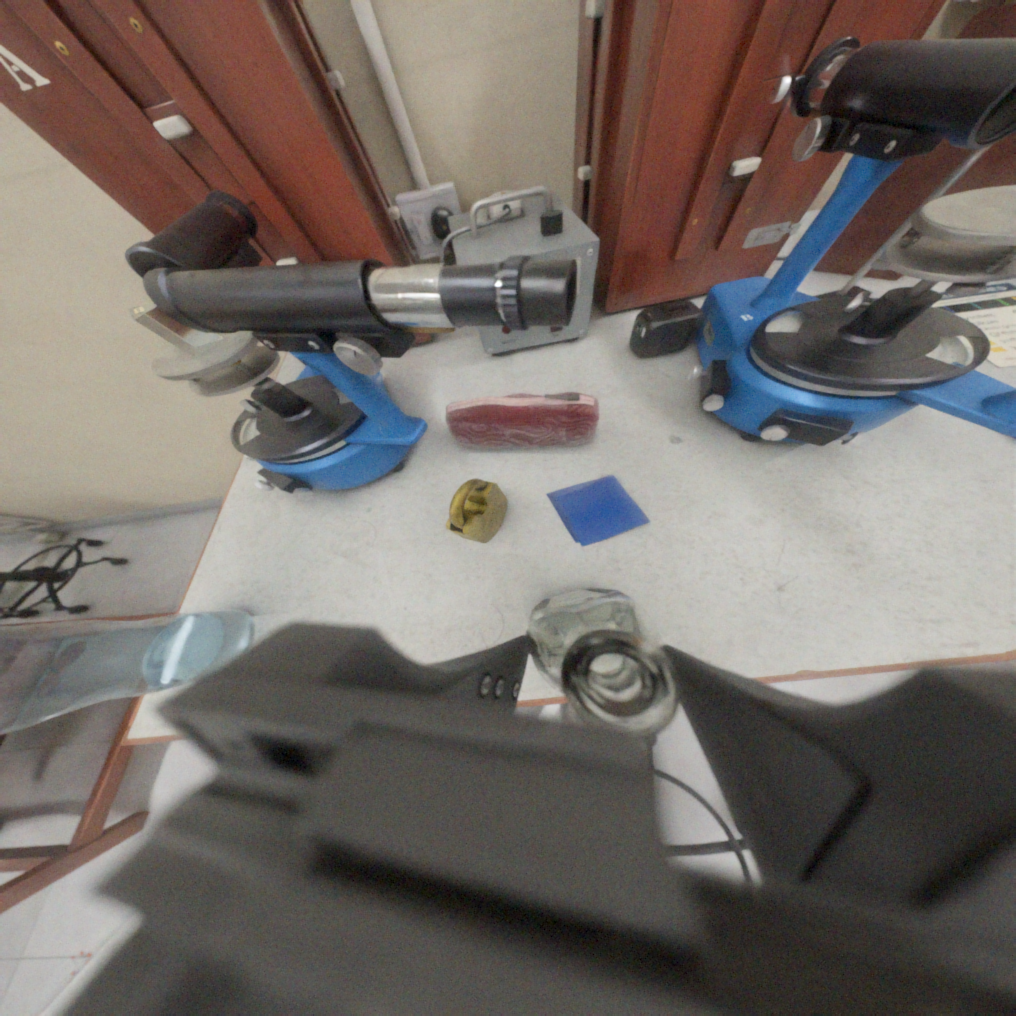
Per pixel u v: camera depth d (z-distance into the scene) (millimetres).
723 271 390
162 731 232
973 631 191
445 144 404
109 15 188
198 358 198
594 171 327
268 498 347
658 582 235
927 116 161
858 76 182
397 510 310
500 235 334
